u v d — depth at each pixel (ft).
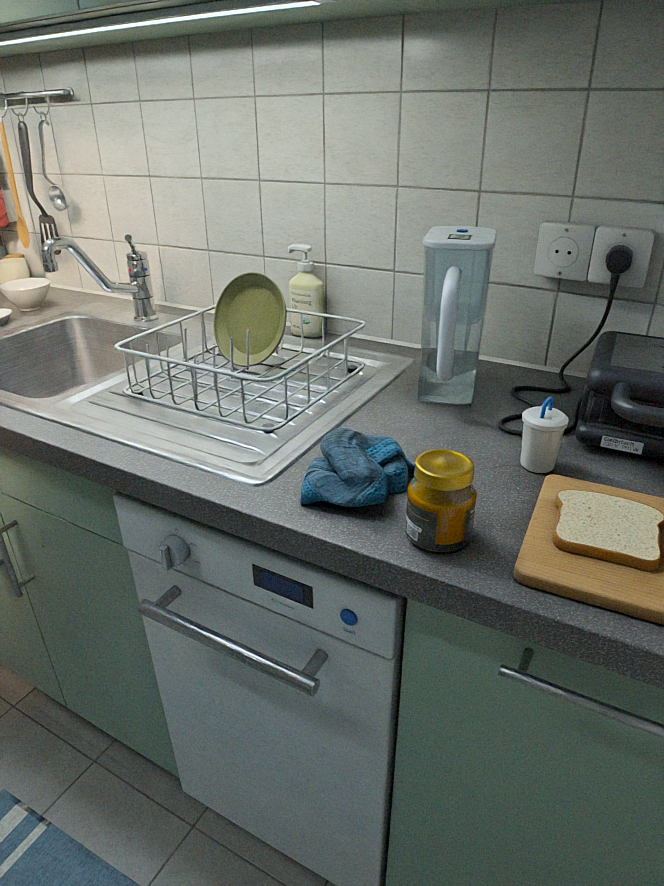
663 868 2.147
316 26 3.298
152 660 3.338
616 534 1.957
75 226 4.910
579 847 2.322
